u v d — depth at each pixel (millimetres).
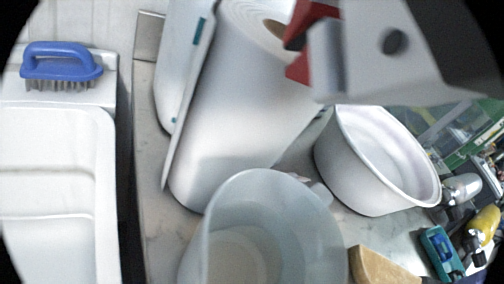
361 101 61
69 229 487
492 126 789
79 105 324
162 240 239
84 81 322
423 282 342
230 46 139
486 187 1289
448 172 776
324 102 76
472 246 433
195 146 204
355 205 388
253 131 170
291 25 103
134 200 484
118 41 373
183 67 248
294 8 98
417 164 454
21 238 421
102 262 225
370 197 356
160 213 256
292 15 101
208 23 139
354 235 368
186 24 220
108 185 277
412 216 482
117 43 375
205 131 187
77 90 329
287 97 148
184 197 259
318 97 74
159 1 344
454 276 383
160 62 308
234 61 141
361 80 57
